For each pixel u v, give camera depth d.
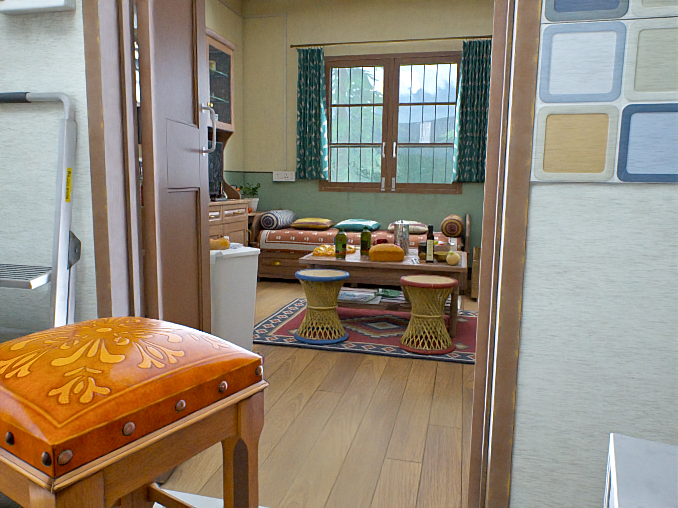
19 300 1.393
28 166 1.330
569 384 1.078
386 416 2.004
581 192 1.024
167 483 1.541
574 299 1.054
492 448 1.126
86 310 1.345
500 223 1.134
